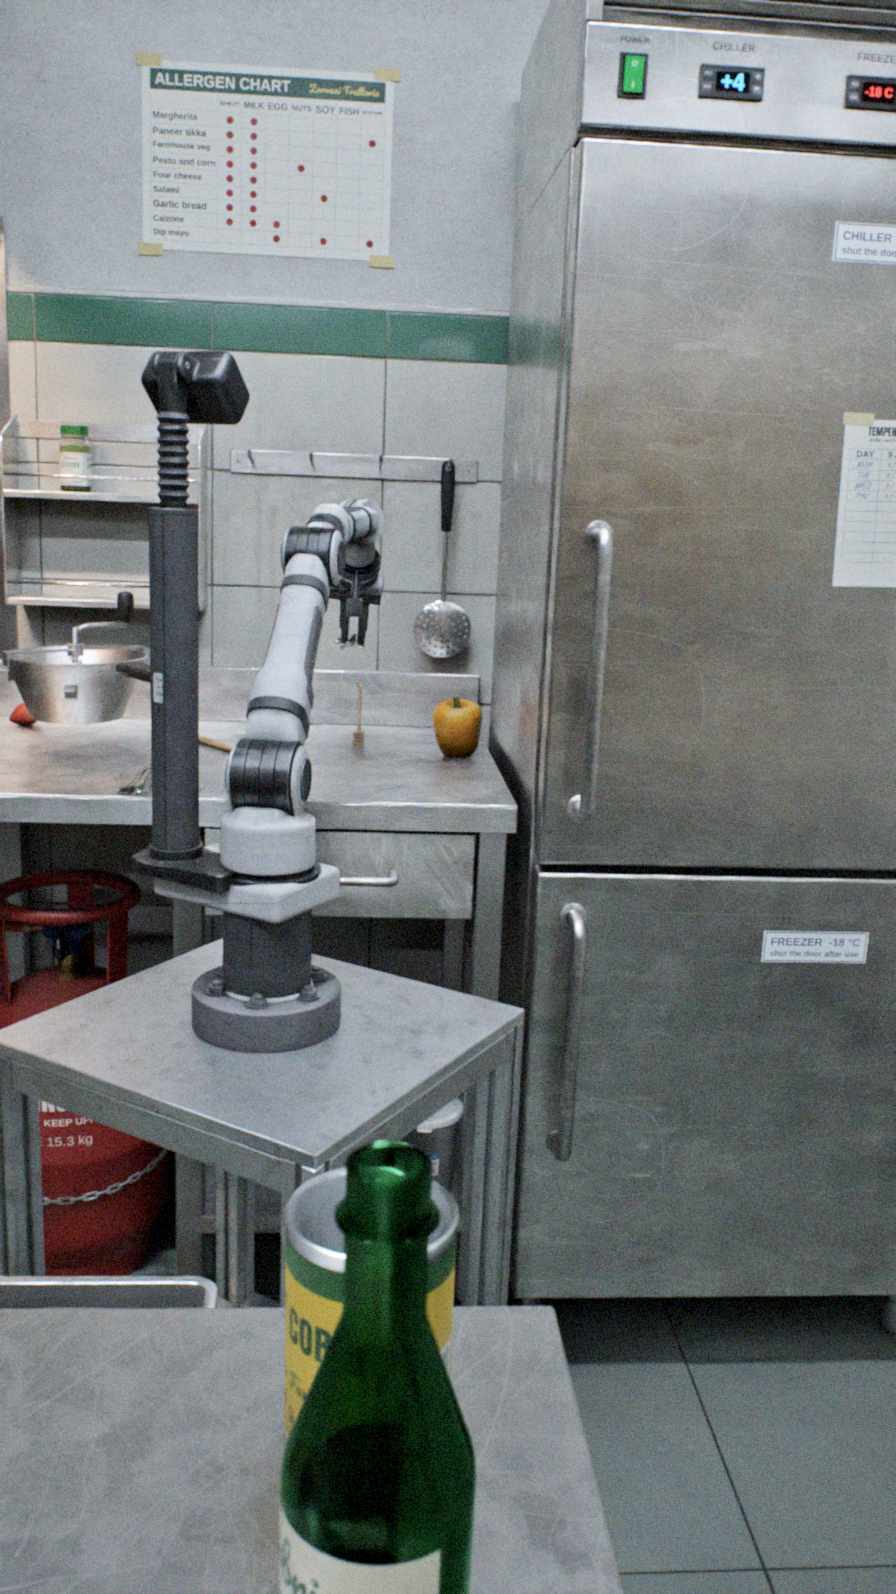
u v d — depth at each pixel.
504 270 2.199
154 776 1.387
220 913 1.771
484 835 1.788
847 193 1.539
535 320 1.845
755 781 1.702
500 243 2.189
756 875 1.742
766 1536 1.616
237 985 1.398
